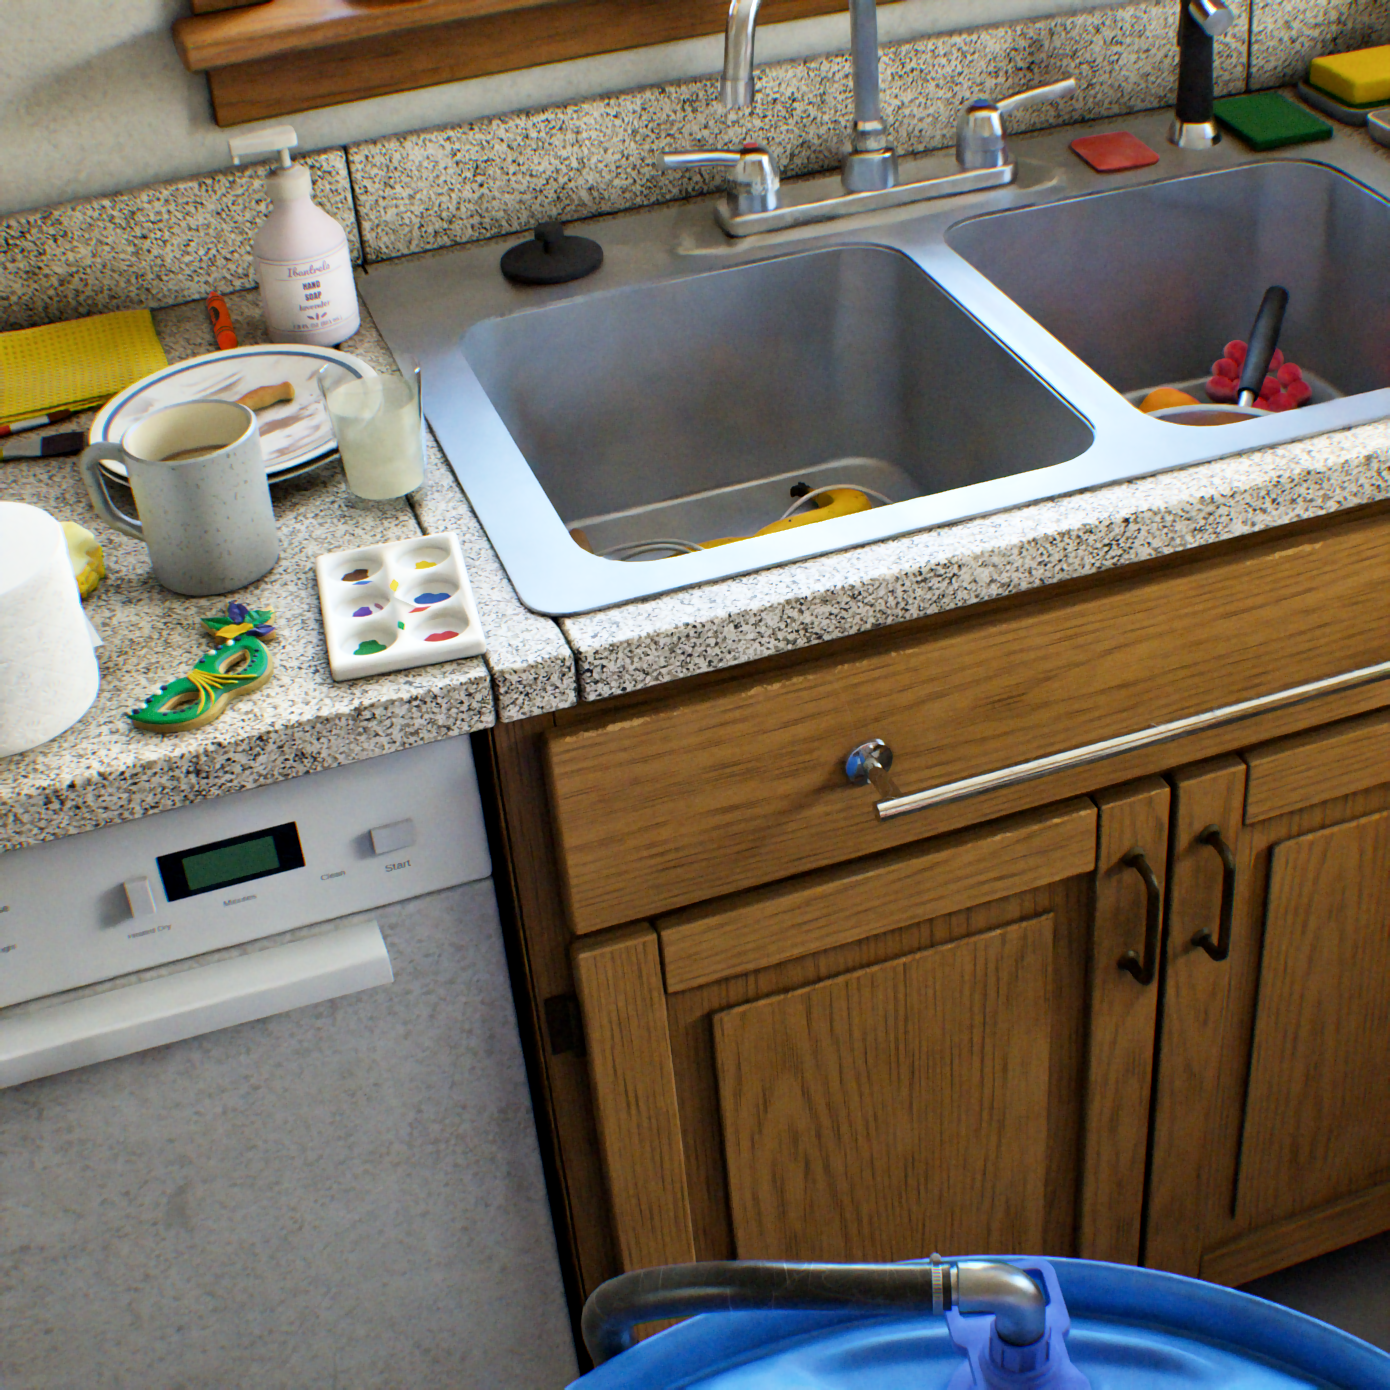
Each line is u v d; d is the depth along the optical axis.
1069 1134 1.660
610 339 1.672
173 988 1.314
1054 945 1.541
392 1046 1.413
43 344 1.636
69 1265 1.422
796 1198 1.583
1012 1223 1.684
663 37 1.721
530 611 1.291
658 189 1.785
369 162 1.691
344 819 1.301
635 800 1.334
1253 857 1.563
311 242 1.569
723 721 1.325
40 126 1.608
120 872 1.268
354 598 1.308
